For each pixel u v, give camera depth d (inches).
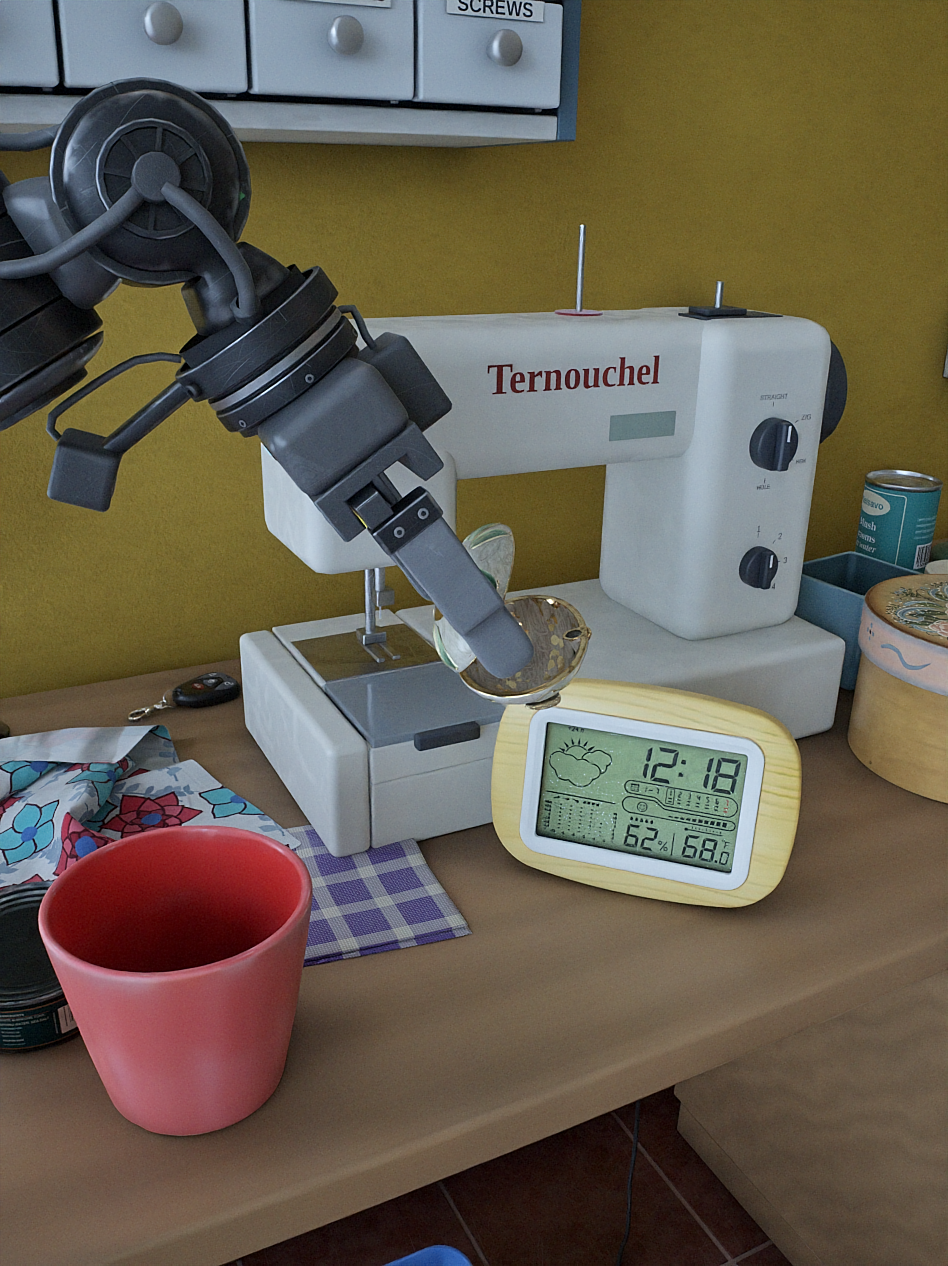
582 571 42.81
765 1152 47.85
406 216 34.59
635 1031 19.66
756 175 40.00
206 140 14.00
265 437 15.09
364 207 33.88
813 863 24.76
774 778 21.95
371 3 25.09
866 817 26.63
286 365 15.27
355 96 25.87
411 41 25.91
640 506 29.77
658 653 28.56
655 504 29.12
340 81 25.51
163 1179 16.45
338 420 14.77
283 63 24.79
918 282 45.54
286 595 37.40
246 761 28.88
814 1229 45.43
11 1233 15.45
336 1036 19.45
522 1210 49.97
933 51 41.67
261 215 32.55
